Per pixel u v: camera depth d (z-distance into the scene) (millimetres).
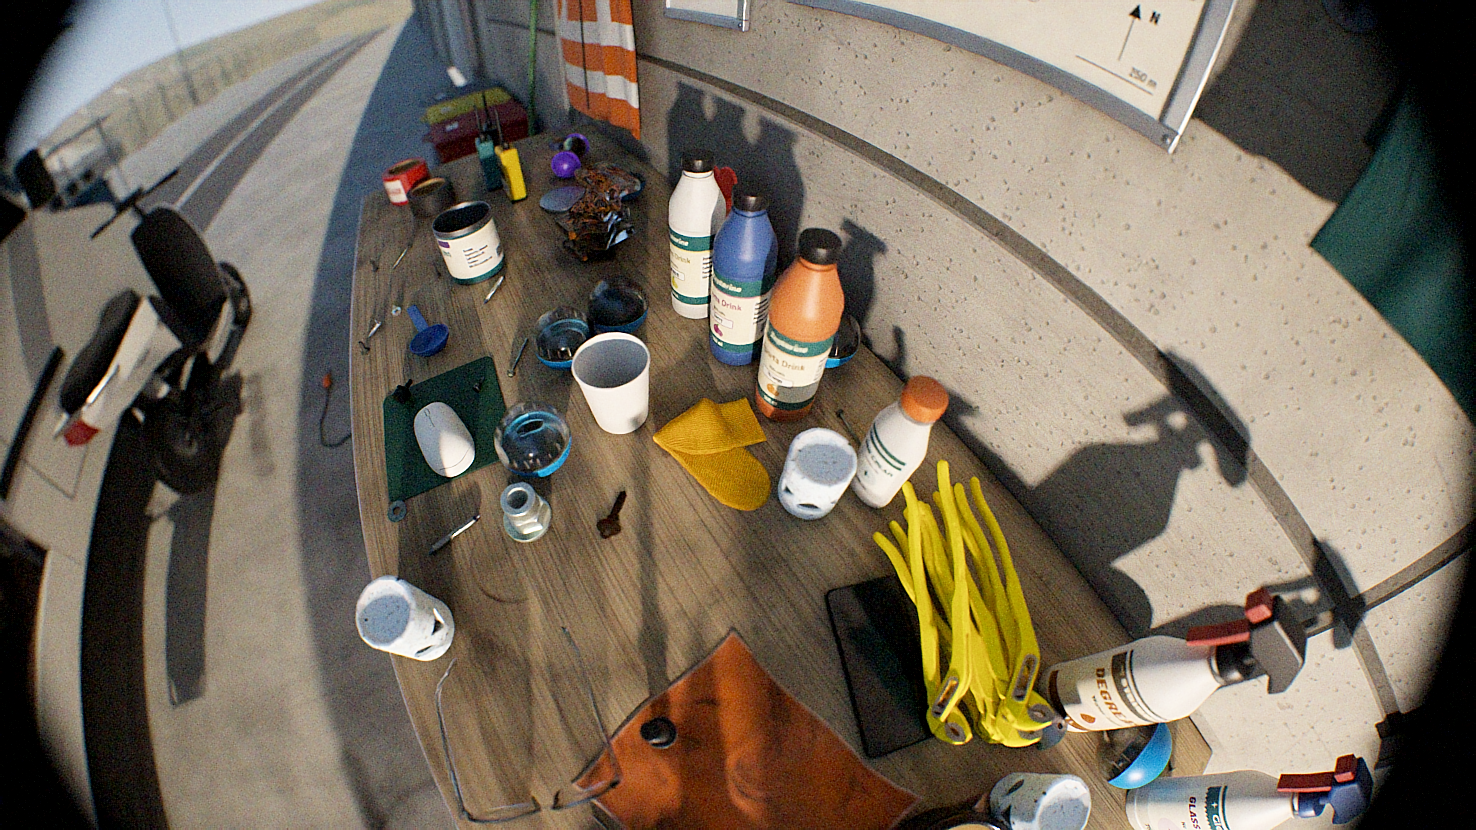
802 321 386
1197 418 247
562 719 311
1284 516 183
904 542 415
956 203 388
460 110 1623
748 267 439
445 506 421
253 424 1398
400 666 316
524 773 277
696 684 339
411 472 439
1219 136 156
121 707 500
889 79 372
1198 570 265
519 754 287
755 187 405
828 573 405
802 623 375
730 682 341
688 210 478
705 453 472
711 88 617
